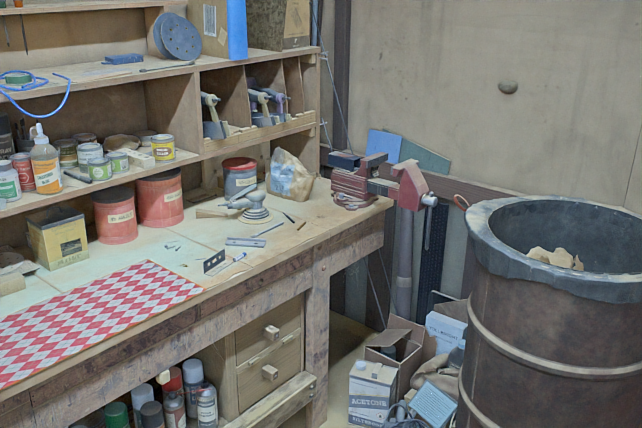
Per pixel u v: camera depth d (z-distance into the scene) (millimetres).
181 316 1661
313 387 2212
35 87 1517
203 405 1913
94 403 1504
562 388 1718
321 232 2007
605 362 1668
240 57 1986
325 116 2805
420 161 2520
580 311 1617
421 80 2423
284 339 2113
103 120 1988
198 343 1734
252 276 1837
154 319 1540
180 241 1930
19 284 1630
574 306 1616
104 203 1844
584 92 2034
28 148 1728
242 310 1844
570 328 1643
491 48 2197
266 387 2111
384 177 2640
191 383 1968
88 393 1482
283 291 1977
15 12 1587
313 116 2372
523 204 2059
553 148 2158
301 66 2355
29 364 1341
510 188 2311
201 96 1942
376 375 2278
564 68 2053
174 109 1992
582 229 2079
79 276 1713
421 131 2493
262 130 2175
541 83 2118
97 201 1848
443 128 2423
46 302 1580
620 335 1636
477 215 1895
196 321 1711
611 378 1679
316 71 2314
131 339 1540
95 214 1884
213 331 1769
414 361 2437
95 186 1715
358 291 3003
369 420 2352
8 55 1720
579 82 2035
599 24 1943
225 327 1805
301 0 2208
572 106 2073
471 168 2394
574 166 2129
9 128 1649
